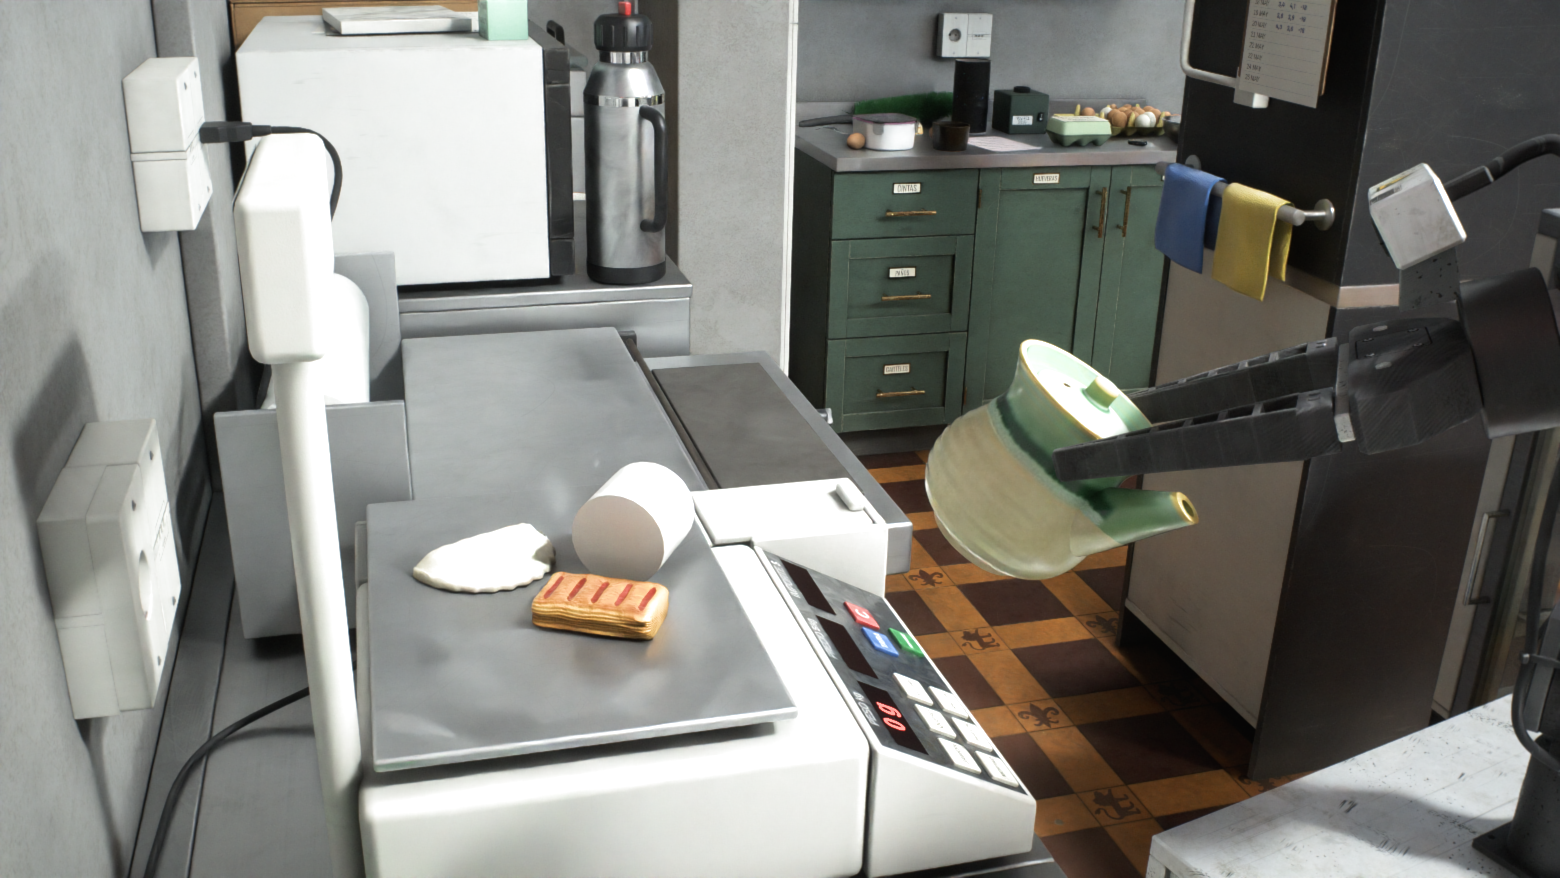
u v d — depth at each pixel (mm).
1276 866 909
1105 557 3359
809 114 3994
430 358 1483
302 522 701
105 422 848
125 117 1063
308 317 636
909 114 3984
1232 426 508
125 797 870
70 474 772
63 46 859
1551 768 873
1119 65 4212
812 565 1082
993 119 4003
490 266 1581
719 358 1632
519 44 1528
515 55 1505
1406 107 2082
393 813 743
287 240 621
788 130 2333
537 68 1516
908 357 3793
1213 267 2378
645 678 831
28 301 734
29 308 735
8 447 674
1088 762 2557
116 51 1042
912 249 3673
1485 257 2224
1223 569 2557
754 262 2394
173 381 1209
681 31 2220
